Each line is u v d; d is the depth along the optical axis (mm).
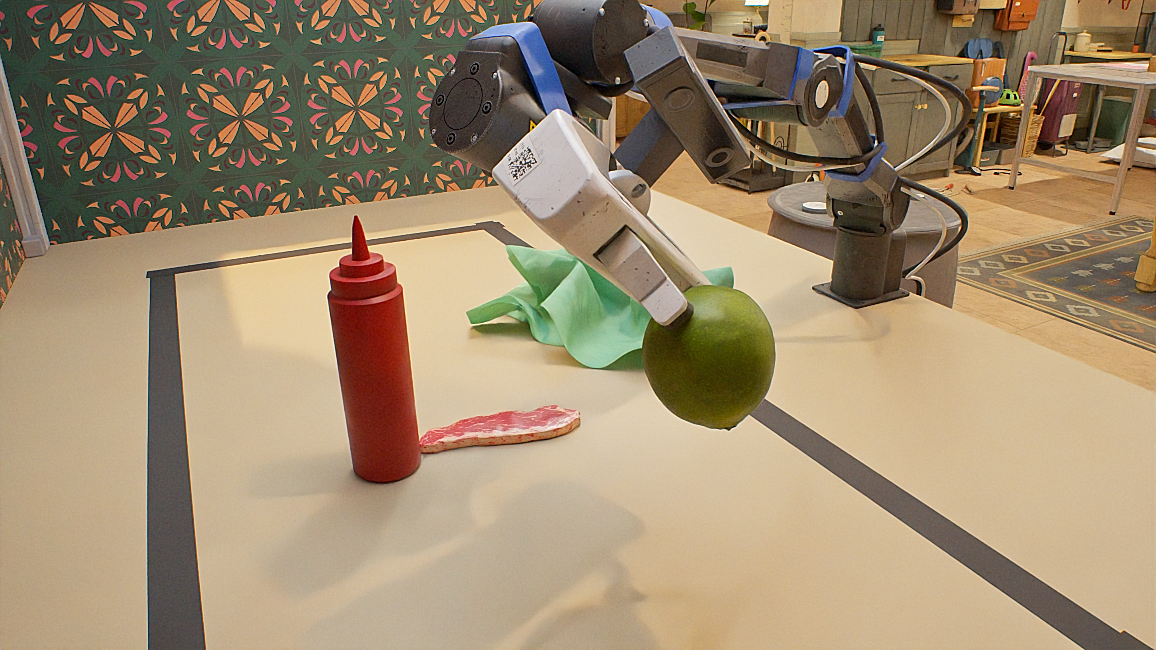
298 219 1320
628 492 599
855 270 936
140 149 1220
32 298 991
